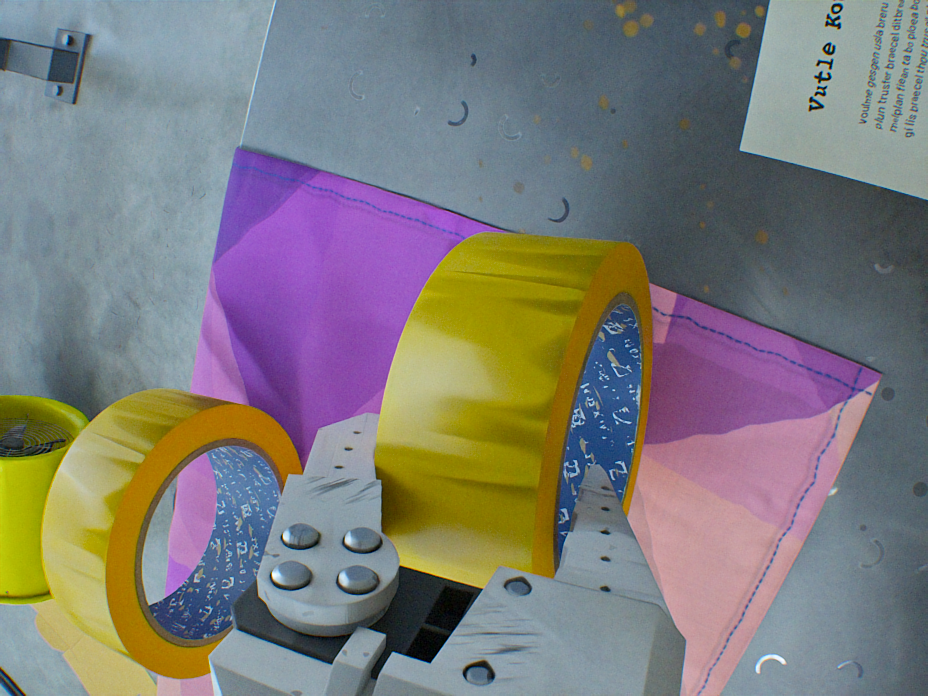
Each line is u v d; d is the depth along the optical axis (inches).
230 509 12.29
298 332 11.87
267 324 12.14
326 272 11.45
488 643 3.92
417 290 10.73
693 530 9.39
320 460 6.24
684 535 9.45
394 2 10.25
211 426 10.07
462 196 10.24
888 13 7.31
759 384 8.74
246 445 10.79
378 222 10.87
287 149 11.49
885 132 7.60
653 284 9.22
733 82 8.36
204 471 13.32
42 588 61.85
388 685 3.61
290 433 12.26
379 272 10.98
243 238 12.01
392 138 10.60
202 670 10.29
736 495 9.06
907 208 7.66
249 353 12.39
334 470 6.07
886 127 7.58
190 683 14.83
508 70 9.64
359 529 4.53
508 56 9.61
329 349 11.62
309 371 11.87
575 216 9.55
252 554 11.91
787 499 8.76
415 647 4.20
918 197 7.57
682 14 8.49
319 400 11.87
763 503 8.91
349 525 4.66
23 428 66.31
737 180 8.54
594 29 9.03
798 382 8.51
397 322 10.97
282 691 3.68
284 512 4.72
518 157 9.78
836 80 7.76
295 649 3.99
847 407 8.27
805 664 8.94
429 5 10.01
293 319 11.88
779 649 9.09
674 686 3.89
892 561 8.26
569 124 9.39
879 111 7.59
